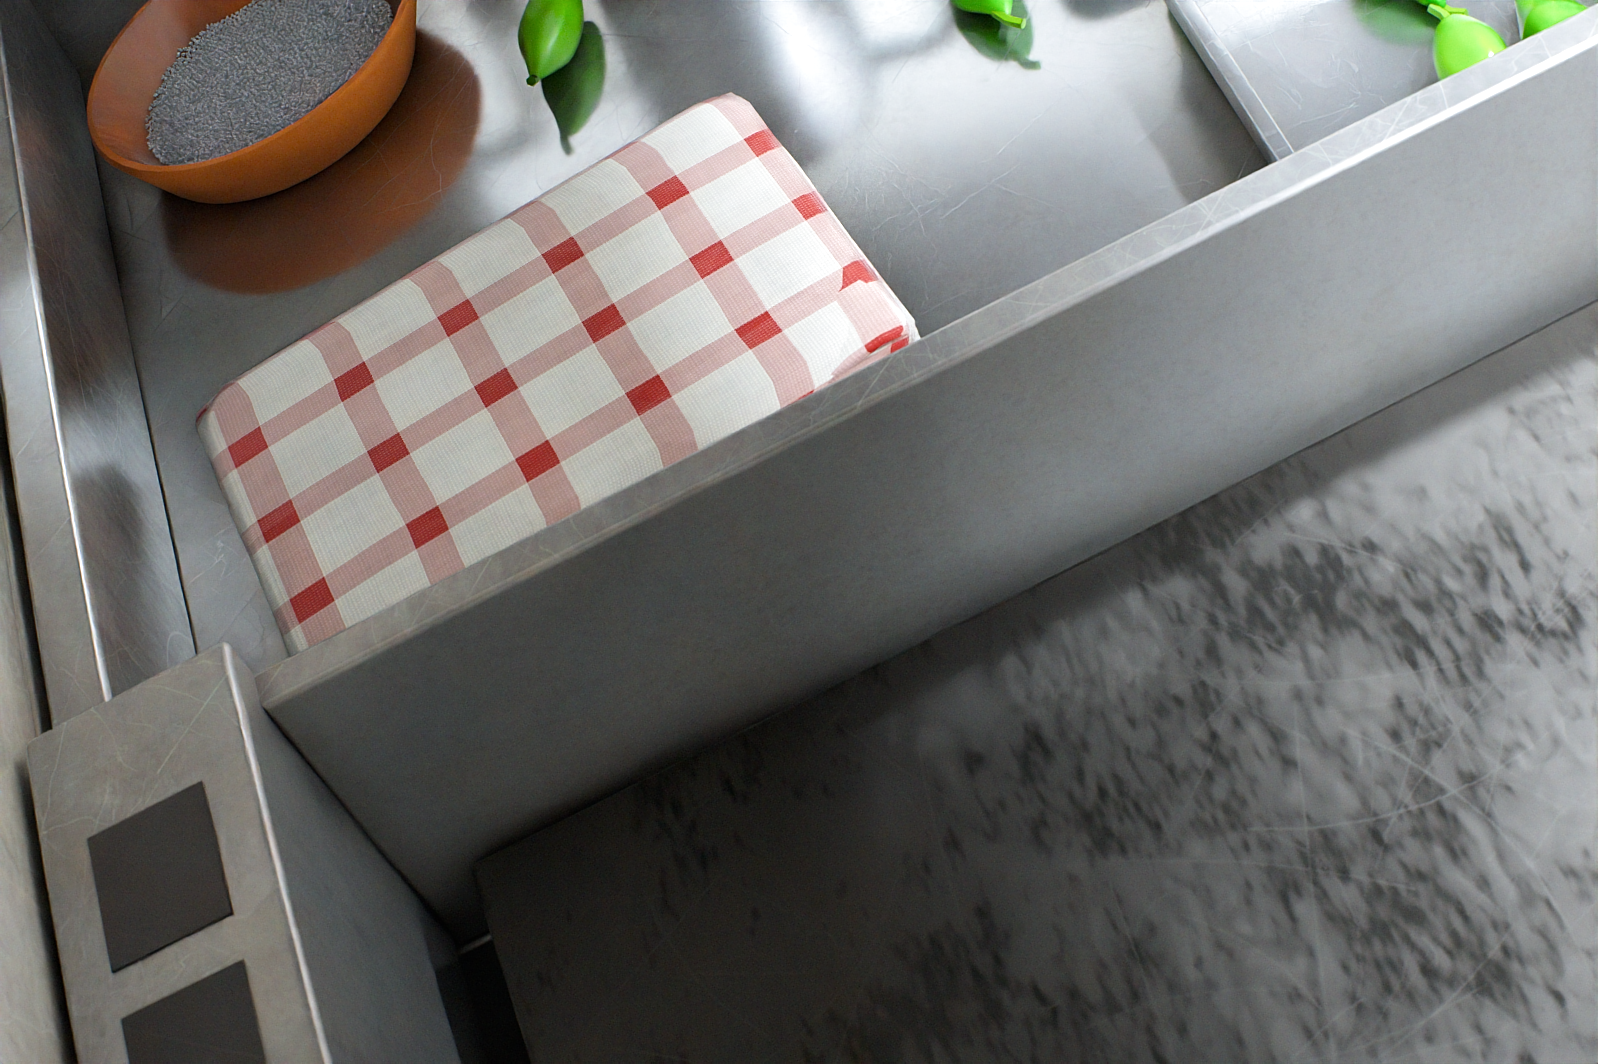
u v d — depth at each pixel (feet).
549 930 2.506
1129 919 2.312
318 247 3.243
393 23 3.282
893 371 2.401
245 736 2.321
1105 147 2.902
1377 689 2.370
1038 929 2.336
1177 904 2.305
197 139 3.377
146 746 2.350
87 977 2.209
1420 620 2.399
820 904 2.426
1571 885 2.187
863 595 2.545
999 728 2.481
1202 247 2.388
